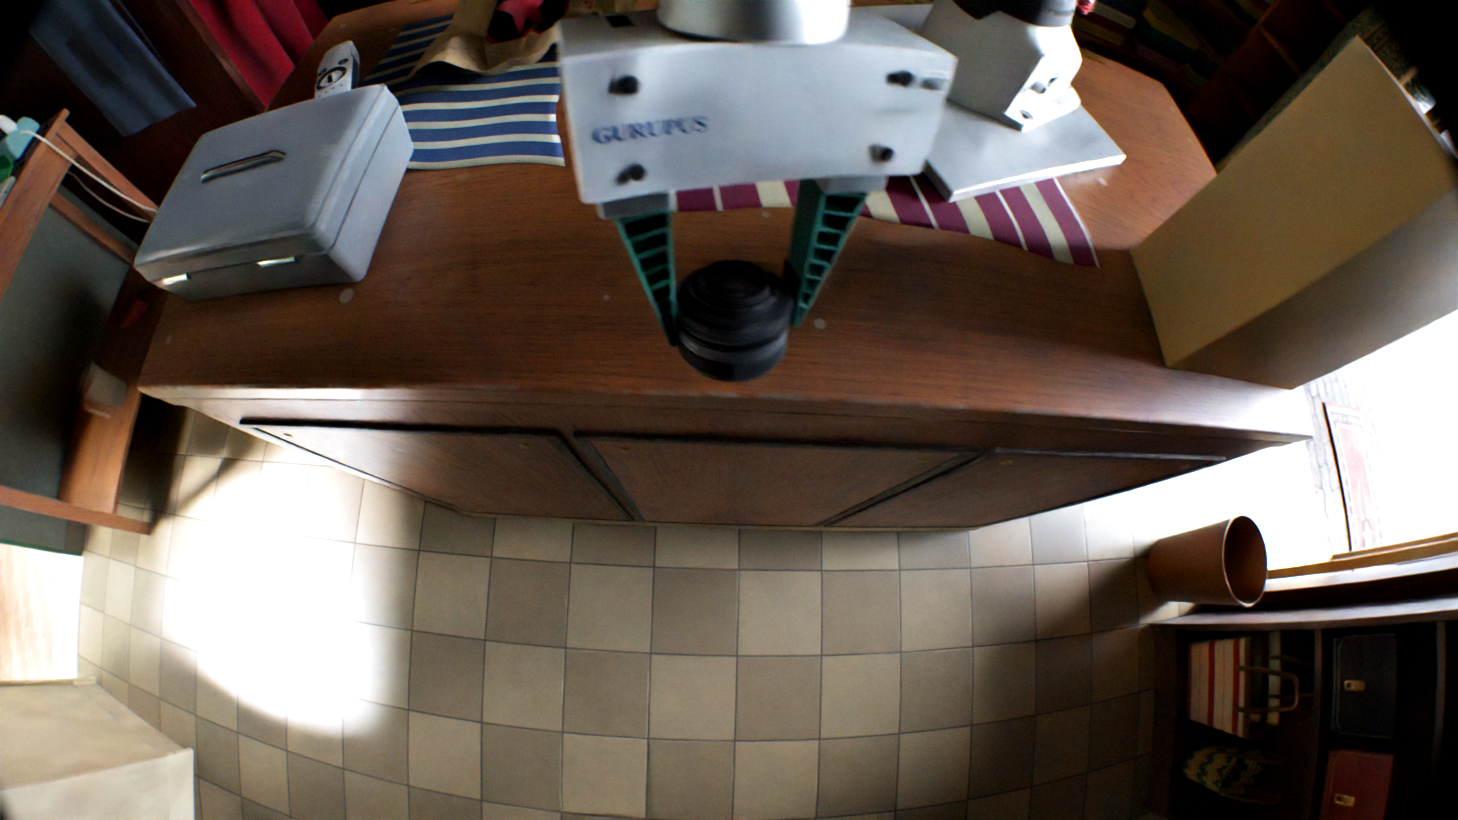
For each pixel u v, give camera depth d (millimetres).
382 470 638
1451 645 287
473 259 359
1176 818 839
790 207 382
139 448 1158
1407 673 426
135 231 1140
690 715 1060
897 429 405
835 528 1140
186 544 1089
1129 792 992
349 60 410
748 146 158
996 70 369
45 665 886
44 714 596
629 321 348
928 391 341
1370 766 388
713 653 1101
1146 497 1240
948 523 1024
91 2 363
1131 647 1114
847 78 142
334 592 1092
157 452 1159
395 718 1016
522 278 355
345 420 422
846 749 1045
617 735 1040
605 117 138
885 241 377
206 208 279
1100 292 377
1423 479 1339
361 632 1069
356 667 1044
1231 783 796
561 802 988
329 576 1102
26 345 783
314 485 1165
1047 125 418
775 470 549
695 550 1165
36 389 841
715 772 1024
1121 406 346
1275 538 1213
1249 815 691
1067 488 632
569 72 123
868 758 1039
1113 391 350
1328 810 444
